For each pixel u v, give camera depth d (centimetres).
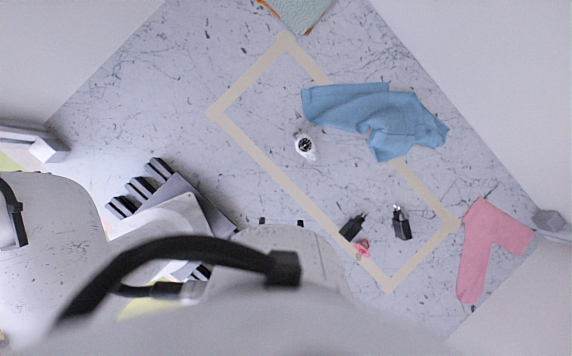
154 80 45.3
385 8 45.6
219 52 45.8
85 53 40.0
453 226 53.5
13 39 31.0
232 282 7.3
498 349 47.6
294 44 46.9
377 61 48.7
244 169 48.3
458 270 54.6
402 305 54.2
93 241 20.0
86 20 36.1
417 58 48.8
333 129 49.1
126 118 45.4
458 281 54.7
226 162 47.8
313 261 9.8
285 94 47.6
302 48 47.1
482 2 33.1
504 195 54.0
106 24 39.0
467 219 52.6
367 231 51.8
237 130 47.4
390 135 46.6
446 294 54.9
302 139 44.3
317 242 11.4
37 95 39.2
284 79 47.4
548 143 41.4
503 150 50.1
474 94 45.1
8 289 16.1
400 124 47.6
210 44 45.6
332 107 48.5
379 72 48.9
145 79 45.1
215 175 47.9
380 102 48.7
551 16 28.9
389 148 47.7
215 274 9.9
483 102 45.0
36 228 16.7
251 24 45.9
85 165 45.5
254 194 48.9
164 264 31.5
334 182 50.2
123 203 44.4
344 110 47.1
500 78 39.2
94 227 20.5
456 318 55.7
